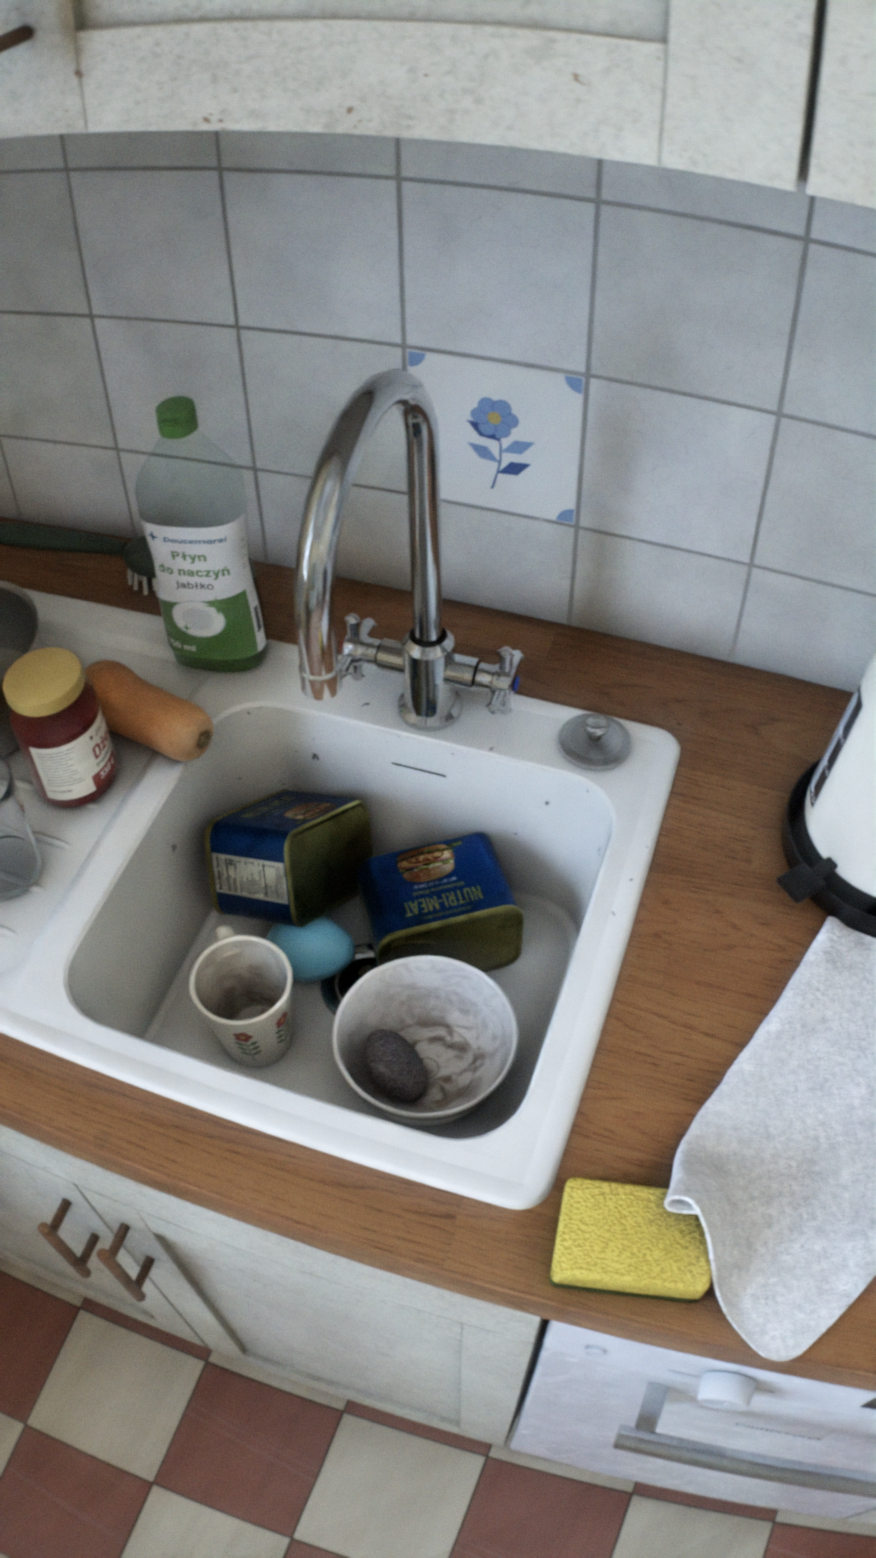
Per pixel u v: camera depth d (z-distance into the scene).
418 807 1.029
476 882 0.969
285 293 0.892
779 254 0.736
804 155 0.424
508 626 1.062
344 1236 0.698
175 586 0.951
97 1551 1.252
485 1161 0.729
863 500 0.862
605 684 1.012
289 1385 1.430
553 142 0.440
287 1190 0.719
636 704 0.996
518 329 0.855
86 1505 1.296
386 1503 1.318
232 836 0.958
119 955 0.905
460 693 1.002
